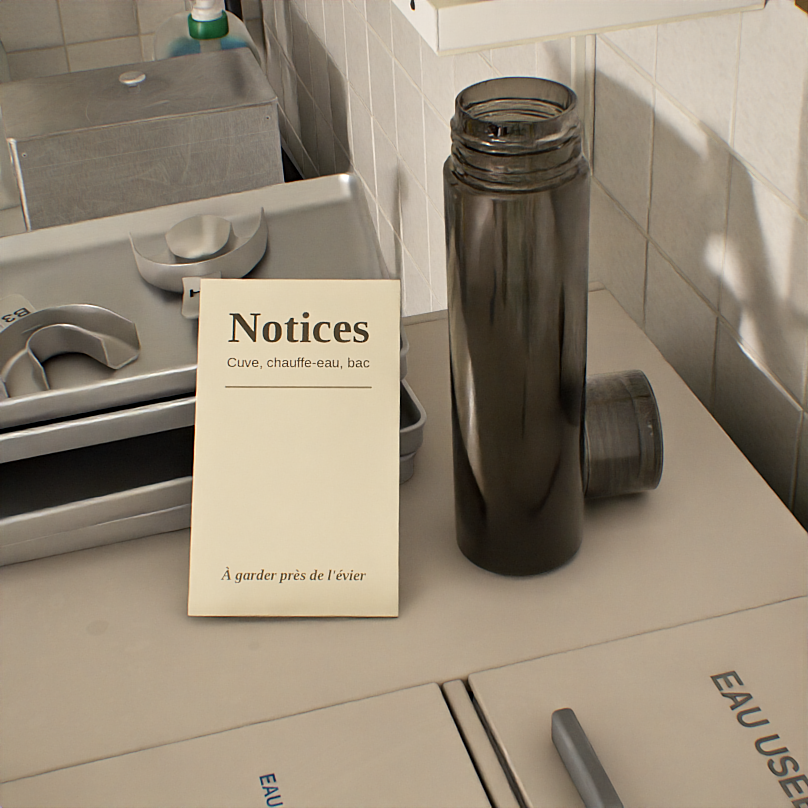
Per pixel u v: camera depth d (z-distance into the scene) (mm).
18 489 828
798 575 776
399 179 1728
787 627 741
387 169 1770
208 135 1836
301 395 787
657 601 765
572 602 767
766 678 714
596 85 1101
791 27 818
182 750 692
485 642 746
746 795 658
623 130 1069
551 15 805
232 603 763
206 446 781
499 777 676
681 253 1013
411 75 1589
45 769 691
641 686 713
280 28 2253
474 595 774
